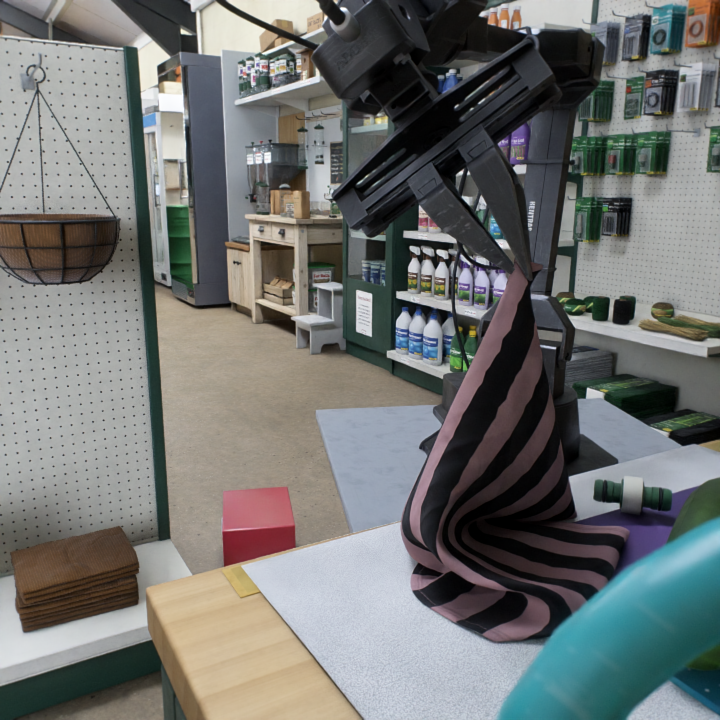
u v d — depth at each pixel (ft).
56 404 5.689
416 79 1.377
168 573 5.813
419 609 1.285
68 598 5.138
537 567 1.395
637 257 10.163
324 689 1.093
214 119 20.365
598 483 1.641
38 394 5.608
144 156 5.593
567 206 11.206
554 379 2.494
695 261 9.380
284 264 19.580
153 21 25.291
